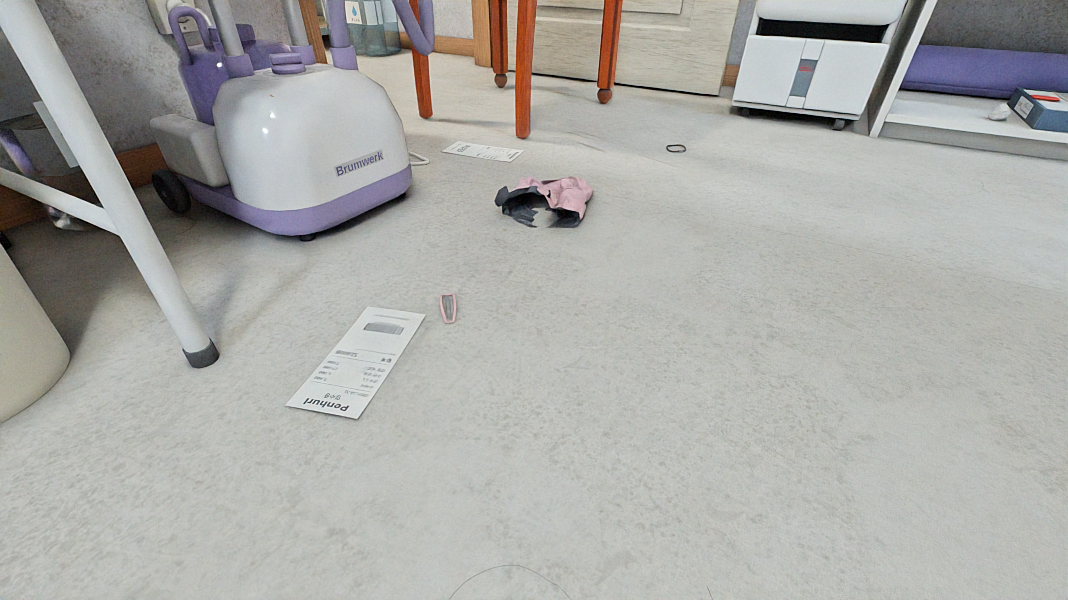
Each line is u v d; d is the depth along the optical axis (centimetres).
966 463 44.0
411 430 46.3
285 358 54.3
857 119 121.6
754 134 121.9
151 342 56.3
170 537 37.8
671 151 110.6
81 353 54.7
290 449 44.5
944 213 85.8
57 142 70.4
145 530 38.3
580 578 35.6
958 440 46.0
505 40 151.7
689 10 143.7
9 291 46.2
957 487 42.0
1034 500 41.1
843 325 59.9
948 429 47.1
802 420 47.8
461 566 36.2
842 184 96.2
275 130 66.0
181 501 40.3
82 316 60.1
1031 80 121.1
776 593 34.9
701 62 148.4
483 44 183.8
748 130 124.6
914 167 104.0
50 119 69.1
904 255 73.9
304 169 68.8
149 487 41.3
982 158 108.7
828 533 38.5
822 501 40.8
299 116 67.4
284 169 67.6
